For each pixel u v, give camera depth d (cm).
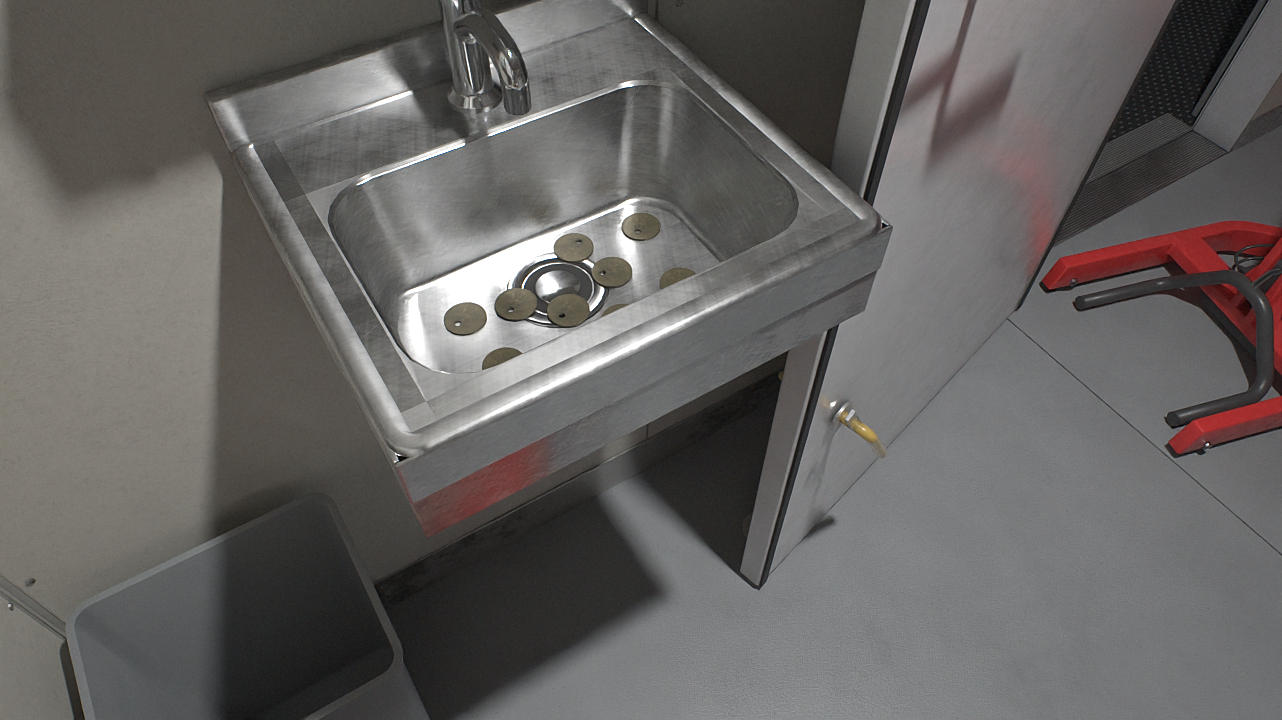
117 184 70.8
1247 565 147.4
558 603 141.8
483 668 135.1
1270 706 133.0
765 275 64.0
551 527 150.2
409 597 142.1
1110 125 144.8
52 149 66.2
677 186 85.2
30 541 91.2
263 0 67.3
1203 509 153.9
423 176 73.4
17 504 87.1
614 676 134.6
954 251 113.6
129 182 71.2
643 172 85.7
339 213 69.3
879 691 133.7
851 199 69.3
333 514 103.3
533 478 64.3
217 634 111.8
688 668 135.5
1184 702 133.3
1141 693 134.0
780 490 118.3
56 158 66.8
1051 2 85.9
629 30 84.2
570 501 150.1
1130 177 209.3
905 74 67.9
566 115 77.5
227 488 102.0
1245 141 215.7
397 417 56.0
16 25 59.6
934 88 75.4
